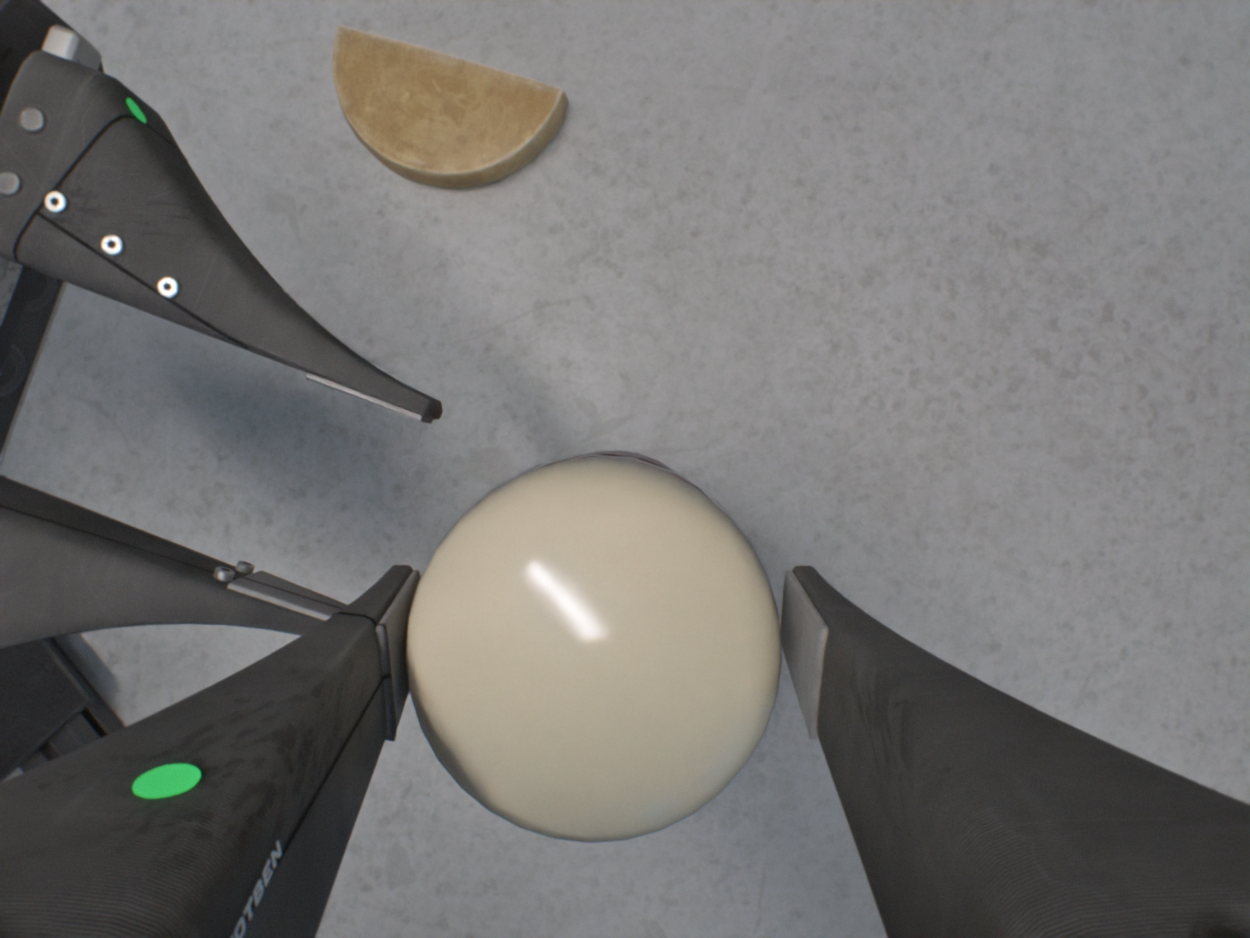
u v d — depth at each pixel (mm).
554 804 114
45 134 147
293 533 508
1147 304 495
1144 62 496
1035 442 496
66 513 165
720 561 114
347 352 160
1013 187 498
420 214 507
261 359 509
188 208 153
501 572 113
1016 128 498
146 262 151
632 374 503
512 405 505
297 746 85
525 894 502
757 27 503
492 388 505
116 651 511
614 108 505
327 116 510
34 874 62
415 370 507
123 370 512
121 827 68
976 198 498
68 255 149
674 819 118
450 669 114
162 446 511
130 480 511
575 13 506
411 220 508
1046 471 496
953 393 498
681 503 117
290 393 509
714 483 501
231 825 71
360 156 509
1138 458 494
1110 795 73
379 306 508
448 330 506
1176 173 495
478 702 112
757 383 501
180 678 509
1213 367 494
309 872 86
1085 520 495
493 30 507
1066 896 62
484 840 503
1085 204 497
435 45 508
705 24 504
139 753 79
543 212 505
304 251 509
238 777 76
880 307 499
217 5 512
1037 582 496
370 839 505
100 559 154
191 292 153
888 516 498
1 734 465
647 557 112
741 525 501
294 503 508
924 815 79
